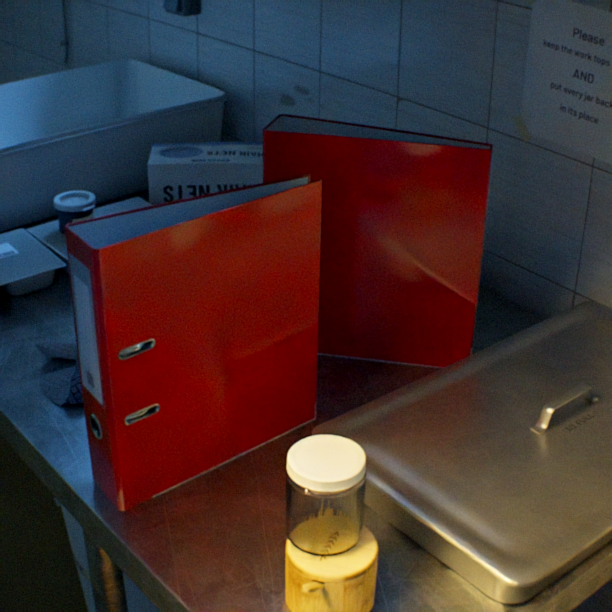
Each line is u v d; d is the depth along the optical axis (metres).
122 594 1.290
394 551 1.035
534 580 0.901
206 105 1.919
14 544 2.517
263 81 1.914
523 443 1.098
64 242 1.627
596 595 1.595
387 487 1.025
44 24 2.616
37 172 1.735
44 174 1.747
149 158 1.753
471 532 0.969
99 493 1.110
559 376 1.223
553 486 1.029
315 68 1.780
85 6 2.400
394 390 1.312
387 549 1.038
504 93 1.454
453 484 1.033
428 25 1.532
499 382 1.210
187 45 2.087
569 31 1.320
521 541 0.952
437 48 1.532
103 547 1.093
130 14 2.238
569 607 1.010
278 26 1.827
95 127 1.775
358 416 1.140
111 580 1.264
